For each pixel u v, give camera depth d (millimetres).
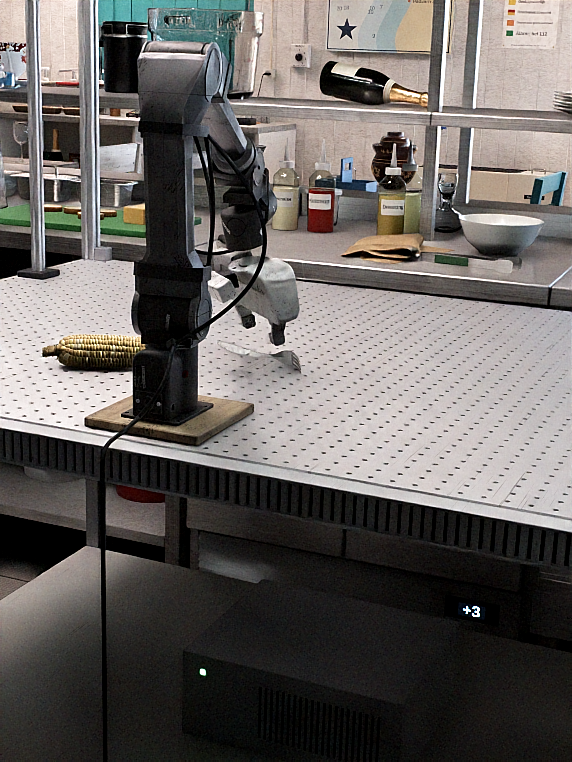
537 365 1785
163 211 1364
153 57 1346
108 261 2528
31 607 2396
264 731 1905
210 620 2367
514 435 1447
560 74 6466
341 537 2636
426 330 1989
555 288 2324
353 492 1250
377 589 2683
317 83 7002
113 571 2574
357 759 1846
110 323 1961
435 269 2467
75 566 2592
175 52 1347
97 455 1374
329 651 1944
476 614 2565
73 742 1937
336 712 1841
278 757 1907
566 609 2487
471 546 1212
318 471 1299
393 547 2593
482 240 2625
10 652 2216
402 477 1289
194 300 1392
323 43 6929
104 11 7574
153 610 2401
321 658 1921
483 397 1606
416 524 1231
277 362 1751
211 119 1487
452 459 1353
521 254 2696
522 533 1186
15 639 2265
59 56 7612
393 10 6700
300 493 1281
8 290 2196
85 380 1626
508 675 2195
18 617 2353
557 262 2605
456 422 1491
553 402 1593
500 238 2604
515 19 6485
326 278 2503
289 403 1548
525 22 6469
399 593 2653
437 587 2589
